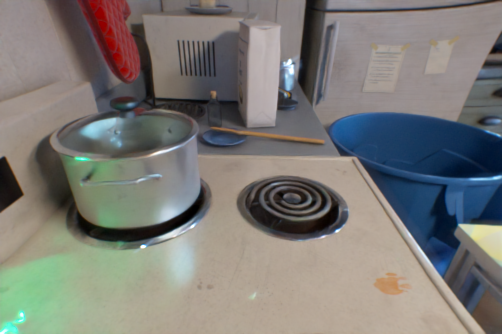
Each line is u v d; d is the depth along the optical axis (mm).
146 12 1175
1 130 418
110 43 632
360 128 1432
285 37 1420
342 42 1387
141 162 408
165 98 1112
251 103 828
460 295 598
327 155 725
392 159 1510
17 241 447
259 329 342
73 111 571
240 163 687
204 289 387
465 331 353
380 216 525
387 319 357
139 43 1098
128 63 685
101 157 390
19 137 445
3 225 424
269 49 770
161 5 1369
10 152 431
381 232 489
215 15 1021
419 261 435
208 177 630
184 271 411
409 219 1002
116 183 372
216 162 690
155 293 381
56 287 390
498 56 1775
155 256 435
